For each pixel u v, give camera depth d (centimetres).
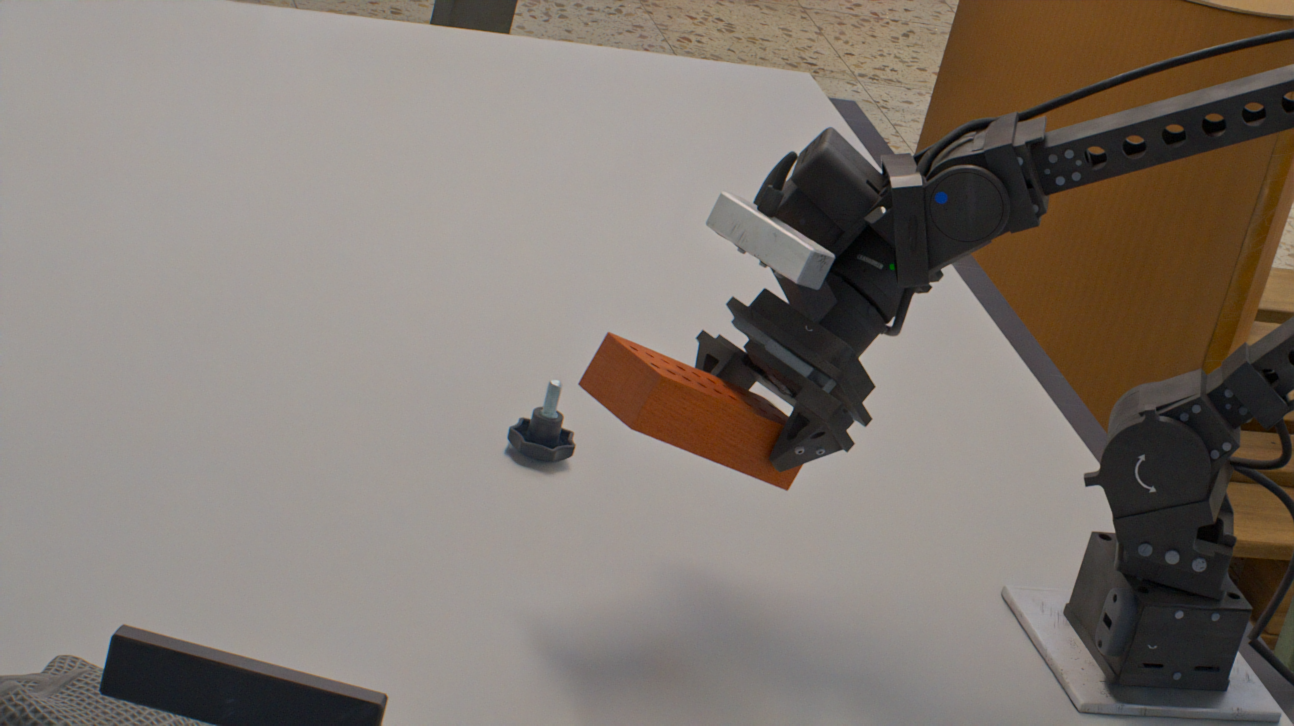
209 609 225.5
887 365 288.6
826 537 259.0
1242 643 263.2
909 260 239.5
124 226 271.5
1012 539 267.1
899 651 246.9
